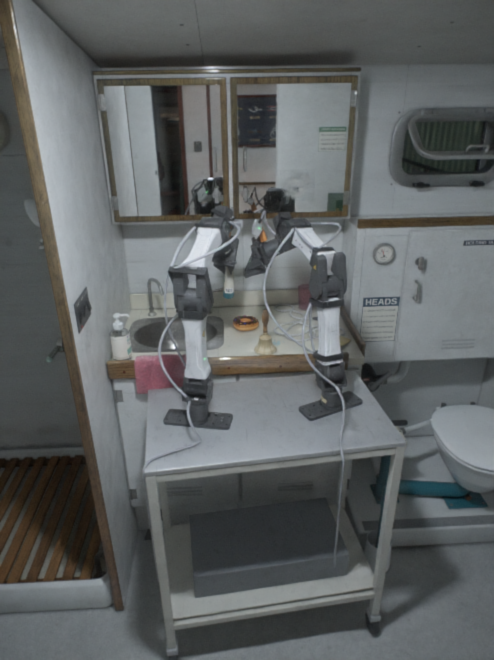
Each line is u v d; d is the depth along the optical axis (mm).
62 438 2436
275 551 1640
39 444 2444
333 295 1404
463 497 2128
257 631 1721
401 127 1879
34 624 1755
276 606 1589
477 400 2464
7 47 1021
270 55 1650
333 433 1398
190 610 1562
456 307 1988
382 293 1964
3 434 2408
